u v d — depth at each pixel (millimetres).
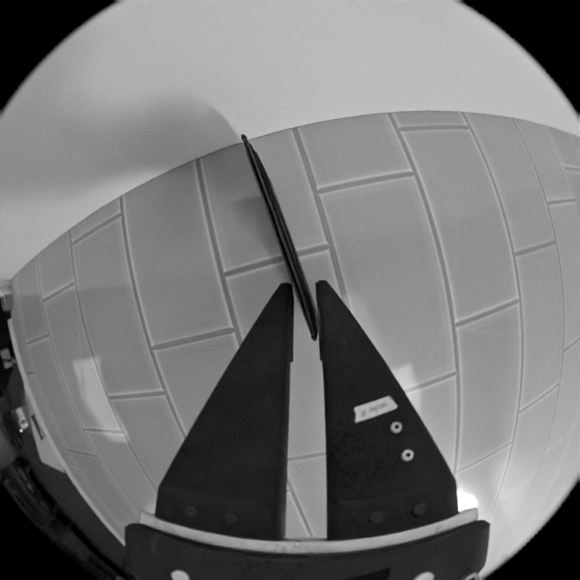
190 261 192
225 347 194
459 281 175
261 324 113
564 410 168
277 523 56
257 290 189
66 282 206
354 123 172
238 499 61
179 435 206
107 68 61
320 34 80
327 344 102
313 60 101
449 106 153
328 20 69
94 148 114
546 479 174
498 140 158
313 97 139
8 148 59
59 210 158
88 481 235
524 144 154
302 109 153
